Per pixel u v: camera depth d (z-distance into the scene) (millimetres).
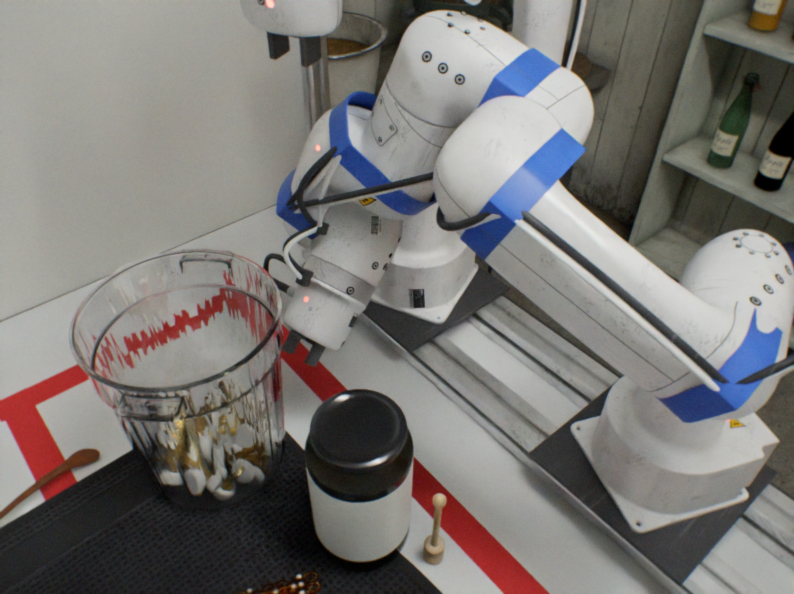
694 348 410
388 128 547
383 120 548
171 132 901
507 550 654
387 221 666
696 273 484
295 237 635
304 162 609
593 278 402
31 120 776
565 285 424
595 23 2098
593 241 409
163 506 682
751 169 1814
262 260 984
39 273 883
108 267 947
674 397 437
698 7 1822
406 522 605
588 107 499
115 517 672
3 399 786
